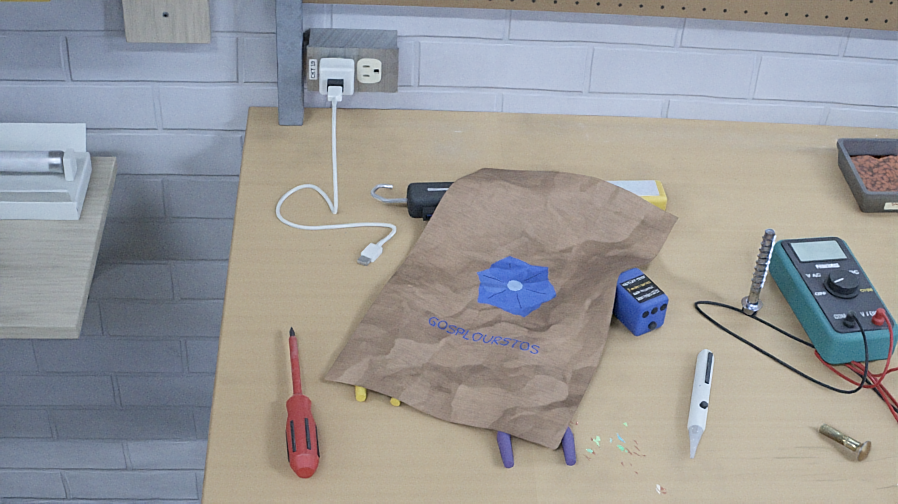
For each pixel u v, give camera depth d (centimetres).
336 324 145.1
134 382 203.0
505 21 167.0
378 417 136.3
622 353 146.5
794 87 177.7
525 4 162.9
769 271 157.9
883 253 163.7
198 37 161.8
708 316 151.7
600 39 170.1
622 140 174.3
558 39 169.5
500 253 155.7
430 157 167.5
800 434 140.8
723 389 144.3
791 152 176.6
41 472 214.6
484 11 165.8
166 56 165.4
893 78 178.0
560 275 154.0
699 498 133.3
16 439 208.9
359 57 163.0
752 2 165.5
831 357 146.6
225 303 145.6
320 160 164.9
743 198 168.3
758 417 141.9
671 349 147.8
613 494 132.5
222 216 183.4
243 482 128.6
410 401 136.9
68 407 205.2
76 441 210.5
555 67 172.4
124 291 190.6
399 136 170.0
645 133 176.0
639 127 176.8
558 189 160.5
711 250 160.4
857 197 169.6
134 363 200.3
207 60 166.5
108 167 166.4
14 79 165.1
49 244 155.3
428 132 171.2
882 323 146.7
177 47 164.7
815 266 153.1
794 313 153.0
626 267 150.4
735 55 173.5
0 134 161.7
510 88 173.9
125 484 218.3
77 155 163.0
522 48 170.0
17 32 160.6
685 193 167.8
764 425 141.2
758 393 144.4
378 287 149.8
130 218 181.9
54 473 215.0
